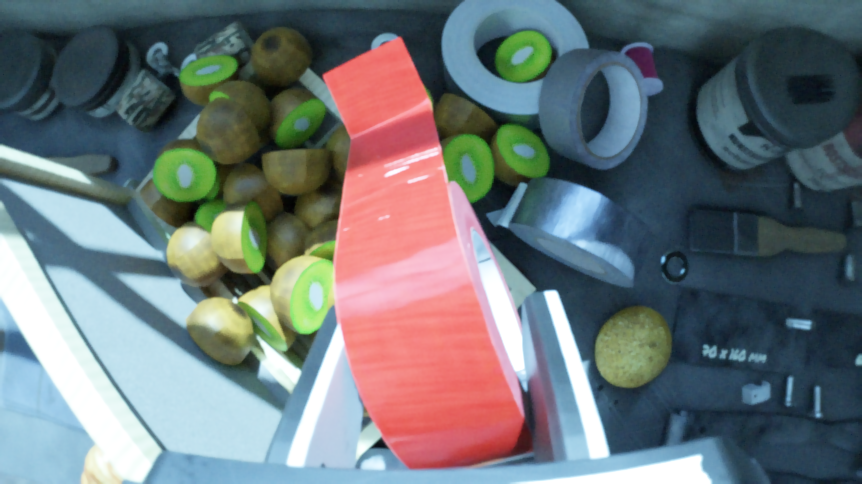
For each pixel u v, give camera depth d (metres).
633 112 0.357
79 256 0.252
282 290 0.298
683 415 0.366
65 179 0.283
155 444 0.180
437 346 0.098
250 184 0.345
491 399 0.097
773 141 0.284
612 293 0.387
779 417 0.356
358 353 0.103
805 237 0.353
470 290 0.098
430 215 0.113
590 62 0.306
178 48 0.441
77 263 0.245
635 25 0.382
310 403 0.087
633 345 0.347
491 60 0.408
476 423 0.100
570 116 0.318
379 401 0.102
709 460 0.050
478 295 0.099
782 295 0.368
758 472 0.055
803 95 0.266
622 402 0.380
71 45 0.398
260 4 0.433
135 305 0.276
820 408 0.346
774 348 0.361
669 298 0.381
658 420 0.375
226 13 0.451
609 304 0.386
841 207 0.365
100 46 0.394
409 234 0.111
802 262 0.367
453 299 0.099
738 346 0.366
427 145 0.140
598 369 0.384
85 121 0.449
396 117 0.168
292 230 0.358
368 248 0.115
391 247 0.111
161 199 0.349
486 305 0.105
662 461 0.052
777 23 0.311
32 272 0.184
